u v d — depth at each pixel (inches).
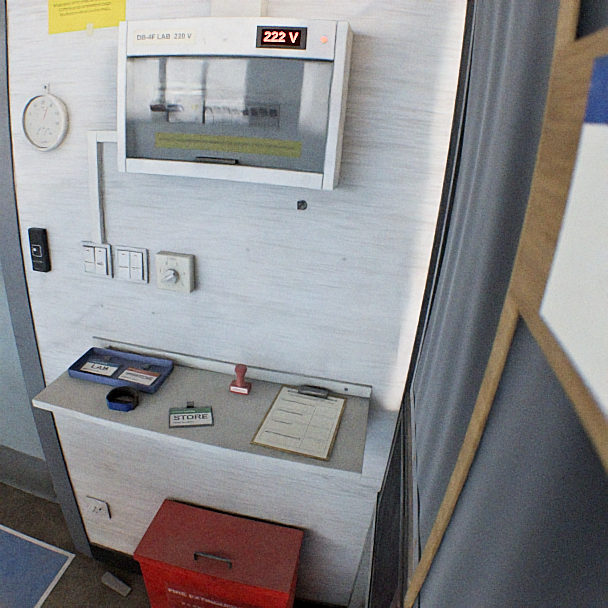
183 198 37.94
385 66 31.26
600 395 6.72
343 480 46.93
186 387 40.82
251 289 40.13
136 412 36.65
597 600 6.37
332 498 48.26
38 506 70.26
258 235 38.10
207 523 49.63
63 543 64.39
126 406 36.13
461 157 28.24
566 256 8.95
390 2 29.34
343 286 38.54
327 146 30.78
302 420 37.73
